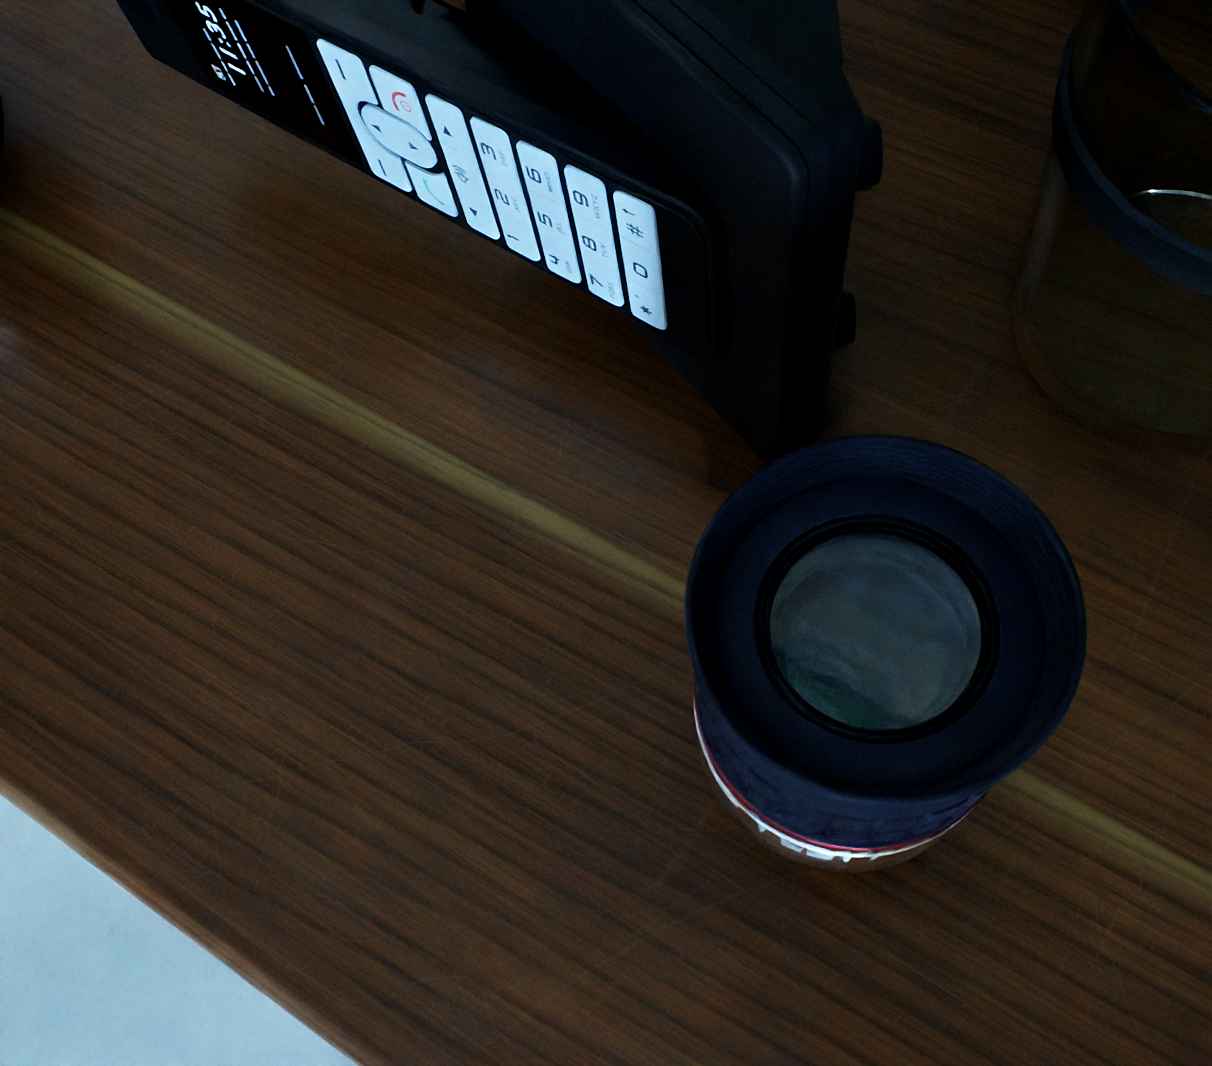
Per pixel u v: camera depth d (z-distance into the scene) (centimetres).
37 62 30.9
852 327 22.2
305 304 27.0
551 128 19.3
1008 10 28.3
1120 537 22.9
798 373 20.7
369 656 23.5
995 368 24.6
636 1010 20.4
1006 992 20.0
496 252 27.1
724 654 14.6
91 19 31.3
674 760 22.1
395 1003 20.9
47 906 108.7
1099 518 23.1
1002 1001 19.9
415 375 26.0
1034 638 14.3
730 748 15.0
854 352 25.1
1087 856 20.7
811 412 22.6
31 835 111.5
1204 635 22.0
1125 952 20.0
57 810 22.9
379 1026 20.8
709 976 20.5
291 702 23.3
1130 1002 19.7
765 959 20.6
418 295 26.8
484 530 24.3
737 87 16.0
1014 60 27.7
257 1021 102.9
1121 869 20.6
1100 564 22.7
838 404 24.7
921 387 24.6
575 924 21.1
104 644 24.2
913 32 28.4
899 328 25.2
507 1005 20.7
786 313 18.6
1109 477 23.4
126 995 104.8
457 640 23.4
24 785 23.2
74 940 107.2
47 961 106.7
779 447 23.0
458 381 25.8
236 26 22.9
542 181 20.4
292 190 28.4
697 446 24.6
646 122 18.5
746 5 16.7
